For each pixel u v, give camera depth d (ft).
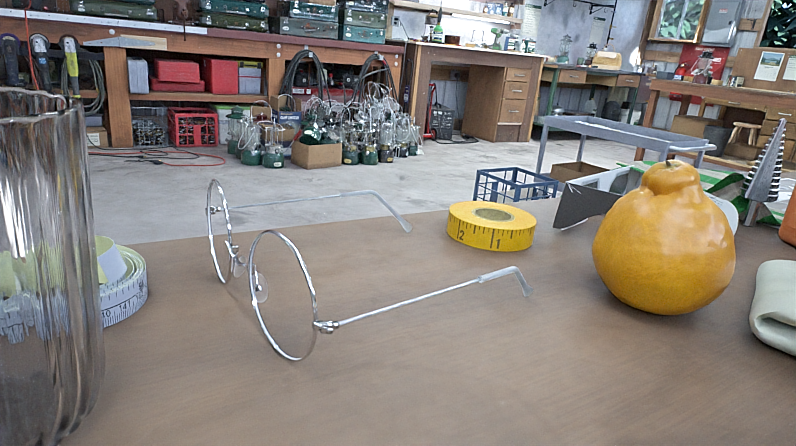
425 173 13.666
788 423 0.669
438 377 0.687
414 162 14.781
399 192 11.713
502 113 18.884
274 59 14.344
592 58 22.228
